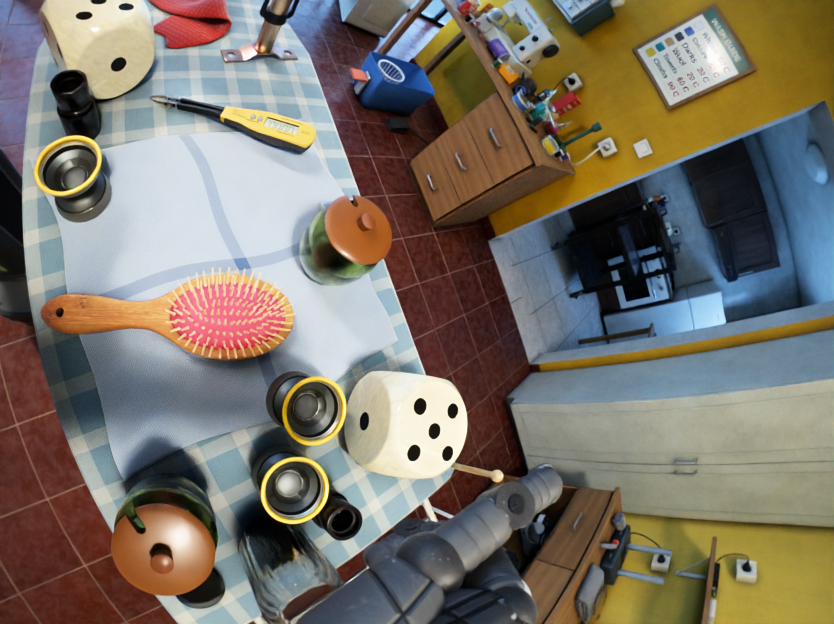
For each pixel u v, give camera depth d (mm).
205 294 226
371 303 341
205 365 229
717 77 753
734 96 737
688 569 741
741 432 765
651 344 1455
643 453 1137
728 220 2074
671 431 1018
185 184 241
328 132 357
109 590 505
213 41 273
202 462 208
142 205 214
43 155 126
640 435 1141
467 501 1485
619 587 861
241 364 247
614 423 1239
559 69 1313
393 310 361
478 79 1695
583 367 1764
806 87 494
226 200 265
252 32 310
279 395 244
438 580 53
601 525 918
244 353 230
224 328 229
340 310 319
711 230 2385
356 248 239
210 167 258
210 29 267
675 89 921
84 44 125
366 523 280
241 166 279
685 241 2705
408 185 1705
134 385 189
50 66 150
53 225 160
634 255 2517
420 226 1689
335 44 1617
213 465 213
